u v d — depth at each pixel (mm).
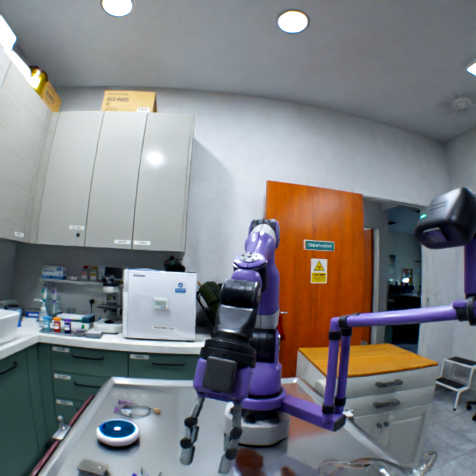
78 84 2151
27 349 1290
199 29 1632
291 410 516
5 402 1001
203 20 1548
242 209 2339
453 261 2711
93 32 1555
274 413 536
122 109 1904
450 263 2699
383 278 4094
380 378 1387
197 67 2056
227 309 354
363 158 2600
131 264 2147
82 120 1812
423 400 1386
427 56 1598
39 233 1695
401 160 2692
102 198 1796
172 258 1812
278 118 2479
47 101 1749
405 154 2712
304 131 2512
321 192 2357
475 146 2398
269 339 552
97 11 1368
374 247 4222
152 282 1642
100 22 1472
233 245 2299
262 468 420
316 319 2244
